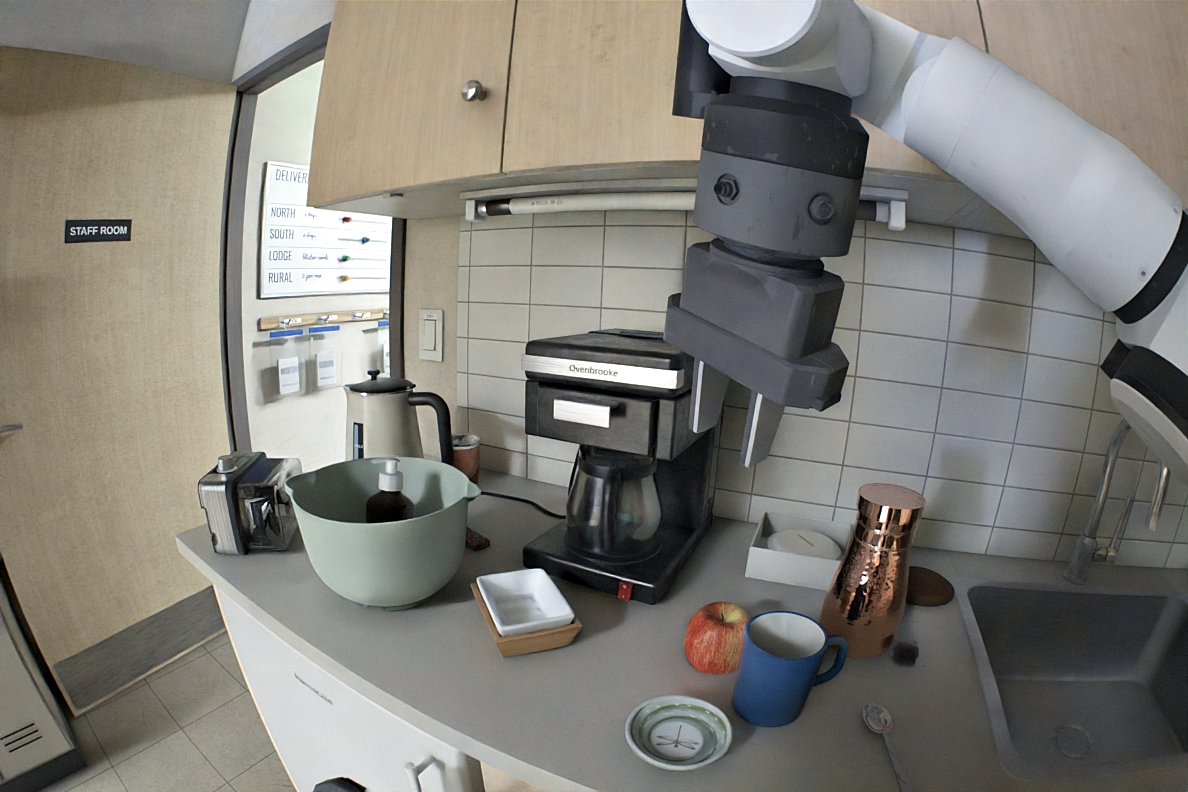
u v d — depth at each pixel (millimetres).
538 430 661
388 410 841
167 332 1336
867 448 797
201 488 604
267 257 1773
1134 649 497
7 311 752
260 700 722
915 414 754
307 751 682
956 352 710
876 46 218
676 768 354
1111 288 144
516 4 596
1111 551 556
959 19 381
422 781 524
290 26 1233
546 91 600
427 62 667
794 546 725
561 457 1037
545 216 964
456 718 423
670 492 785
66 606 929
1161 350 118
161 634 1285
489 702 451
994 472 706
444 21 643
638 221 894
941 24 393
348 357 2281
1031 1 331
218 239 1478
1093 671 536
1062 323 619
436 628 563
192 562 634
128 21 917
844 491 823
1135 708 426
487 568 715
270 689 677
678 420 599
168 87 1101
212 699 1222
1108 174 125
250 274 1725
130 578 1193
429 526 546
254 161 1620
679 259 876
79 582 993
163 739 972
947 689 433
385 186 732
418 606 603
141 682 1157
